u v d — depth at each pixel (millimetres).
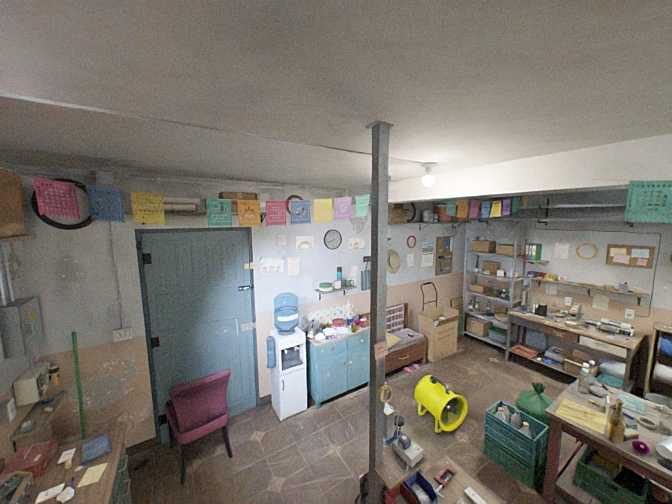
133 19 509
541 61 652
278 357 2741
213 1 467
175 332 2564
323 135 1230
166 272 2482
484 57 633
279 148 1459
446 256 4757
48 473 1497
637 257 3201
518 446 2206
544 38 568
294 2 469
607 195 3385
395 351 3565
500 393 3311
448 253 4781
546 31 546
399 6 479
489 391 3349
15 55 623
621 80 747
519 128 1146
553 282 3768
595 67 680
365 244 3734
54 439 1626
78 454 1614
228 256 2767
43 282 2040
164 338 2520
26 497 1365
